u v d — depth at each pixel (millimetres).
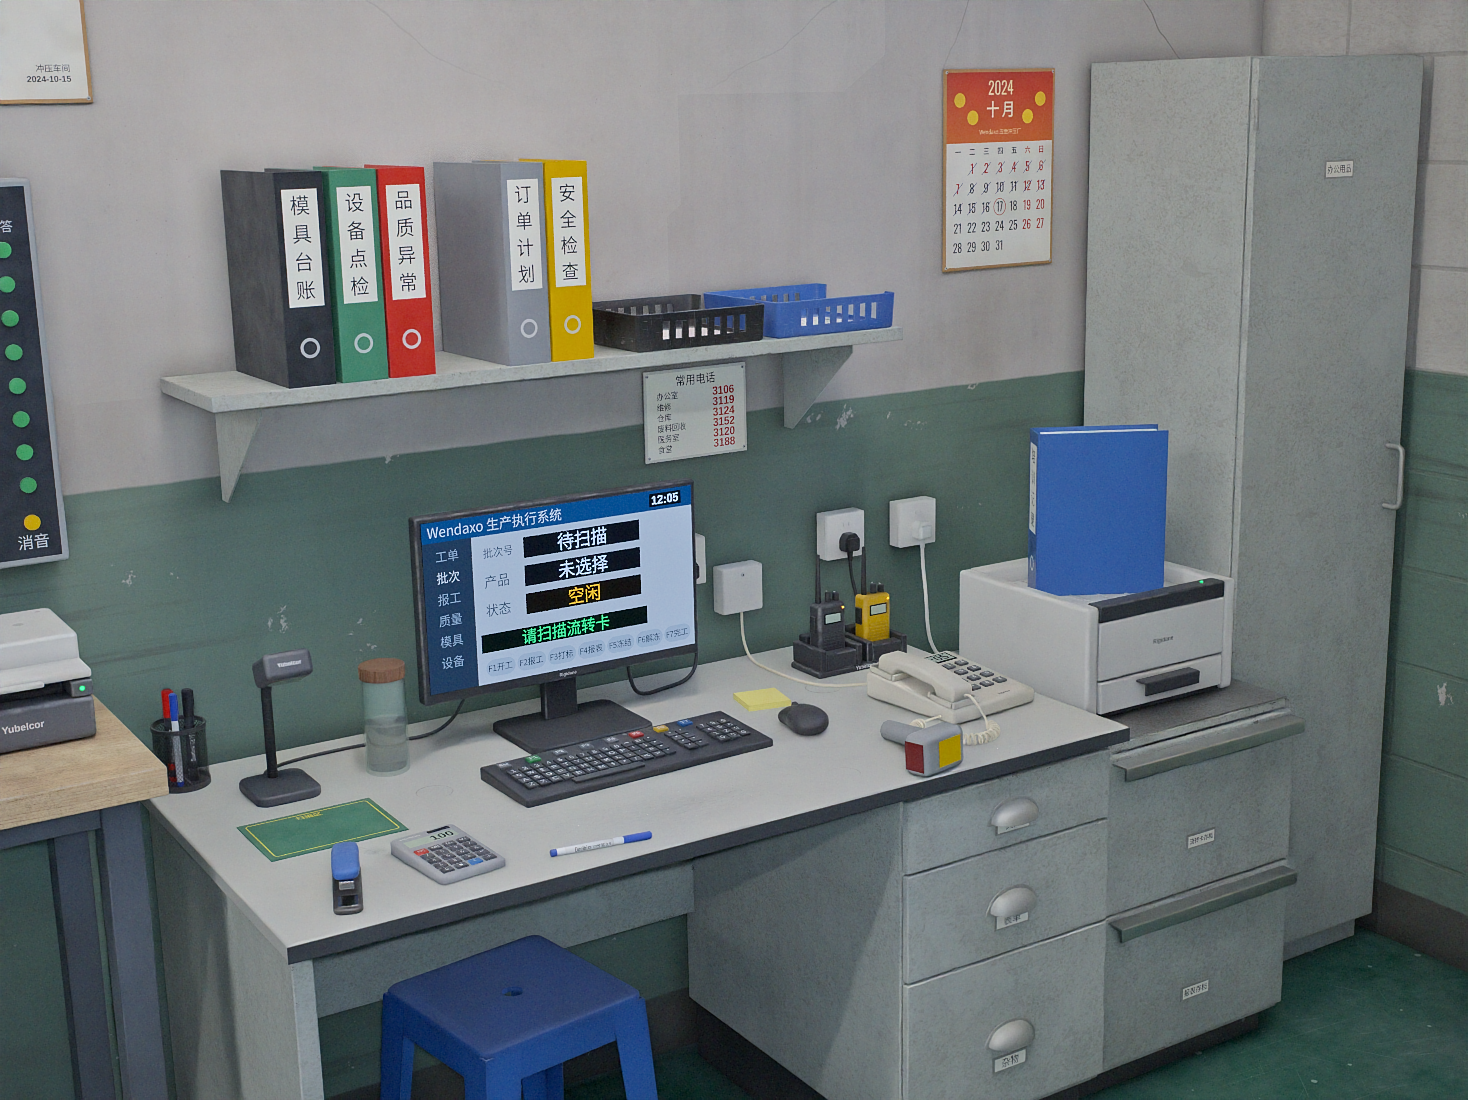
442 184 2906
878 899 2887
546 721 3034
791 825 2651
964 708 3007
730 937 3302
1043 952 3004
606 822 2634
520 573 2932
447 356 2932
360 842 2582
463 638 2898
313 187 2588
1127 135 3550
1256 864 3375
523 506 2915
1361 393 3567
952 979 2906
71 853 2728
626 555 3029
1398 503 3626
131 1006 2473
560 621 2985
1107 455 3331
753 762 2861
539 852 2533
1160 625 3280
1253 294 3360
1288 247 3386
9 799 2303
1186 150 3429
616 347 2974
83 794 2352
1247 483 3441
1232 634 3502
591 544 2990
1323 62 3348
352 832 2613
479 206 2808
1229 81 3321
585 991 2762
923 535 3528
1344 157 3423
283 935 2294
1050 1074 3065
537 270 2795
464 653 2904
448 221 2907
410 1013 2732
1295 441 3491
